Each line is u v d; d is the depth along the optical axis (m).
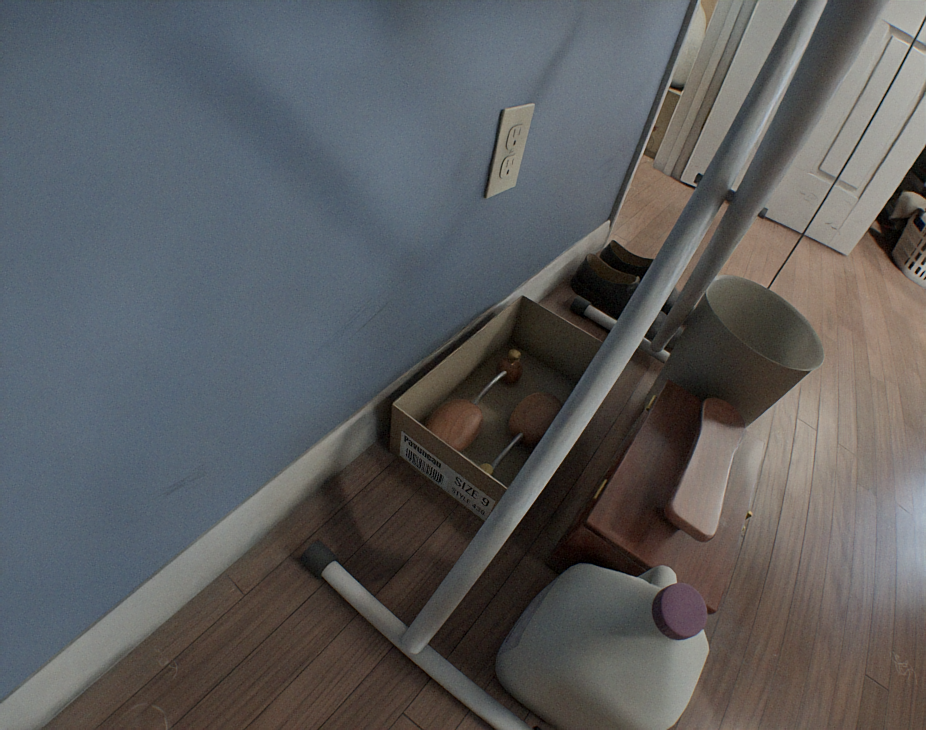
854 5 0.133
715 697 0.459
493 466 0.603
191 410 0.336
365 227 0.393
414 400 0.611
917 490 0.746
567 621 0.330
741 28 1.243
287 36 0.226
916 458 0.814
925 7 0.893
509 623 0.503
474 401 0.682
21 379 0.203
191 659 0.411
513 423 0.667
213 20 0.187
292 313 0.378
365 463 0.622
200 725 0.368
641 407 0.781
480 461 0.652
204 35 0.189
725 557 0.441
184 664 0.405
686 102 1.517
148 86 0.183
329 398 0.507
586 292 0.961
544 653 0.326
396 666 0.451
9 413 0.204
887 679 0.473
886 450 0.815
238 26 0.200
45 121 0.152
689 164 1.615
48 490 0.249
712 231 1.403
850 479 0.739
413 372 0.643
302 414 0.478
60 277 0.198
